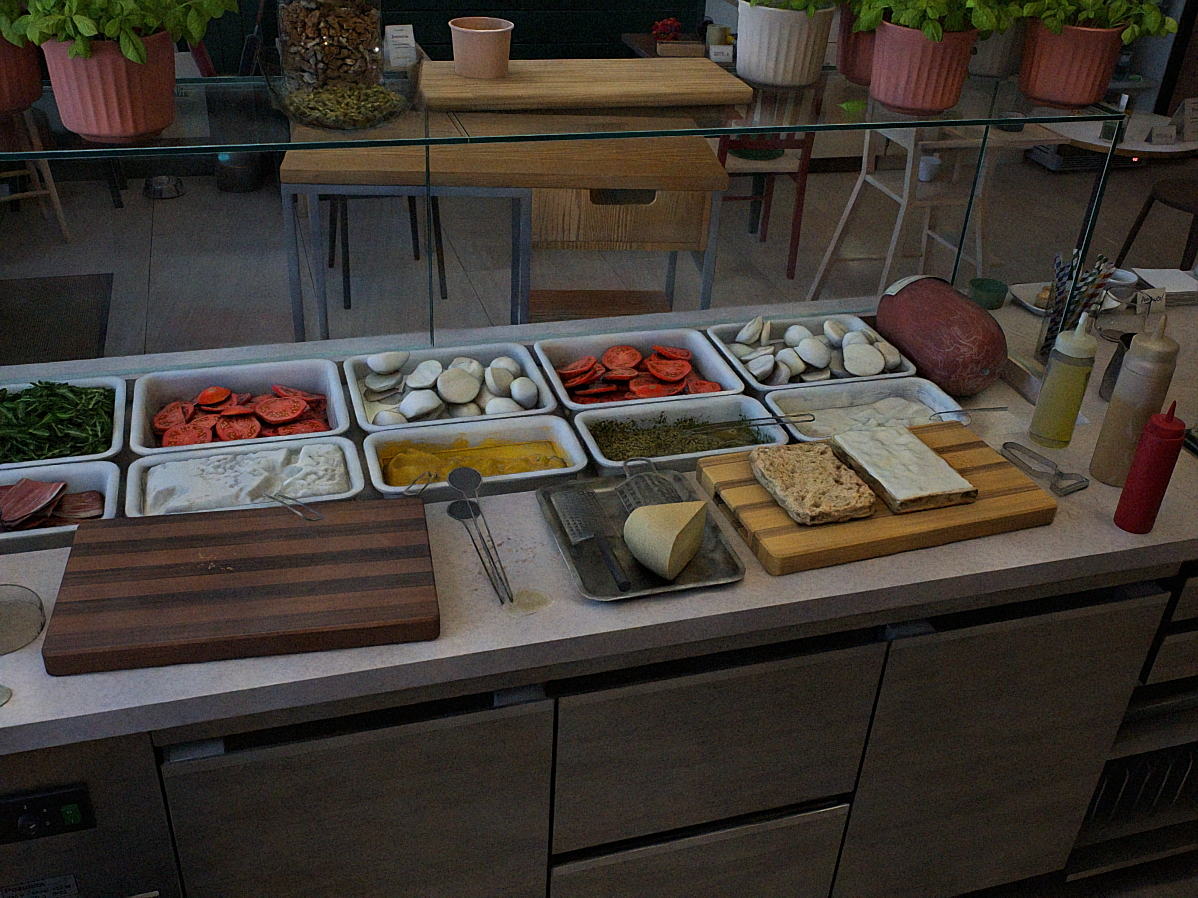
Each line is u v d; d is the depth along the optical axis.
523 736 1.529
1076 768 1.953
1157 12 1.752
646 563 1.525
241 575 1.447
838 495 1.629
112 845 1.425
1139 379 1.711
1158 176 6.322
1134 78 4.293
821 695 1.663
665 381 2.033
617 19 5.670
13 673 1.328
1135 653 1.834
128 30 1.362
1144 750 2.023
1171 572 1.760
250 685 1.332
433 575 1.470
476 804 1.569
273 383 1.977
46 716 1.274
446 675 1.405
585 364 2.032
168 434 1.796
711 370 2.088
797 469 1.688
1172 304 2.434
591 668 1.507
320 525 1.546
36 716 1.273
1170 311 2.412
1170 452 1.618
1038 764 1.913
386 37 4.453
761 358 2.074
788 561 1.552
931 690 1.731
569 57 5.675
